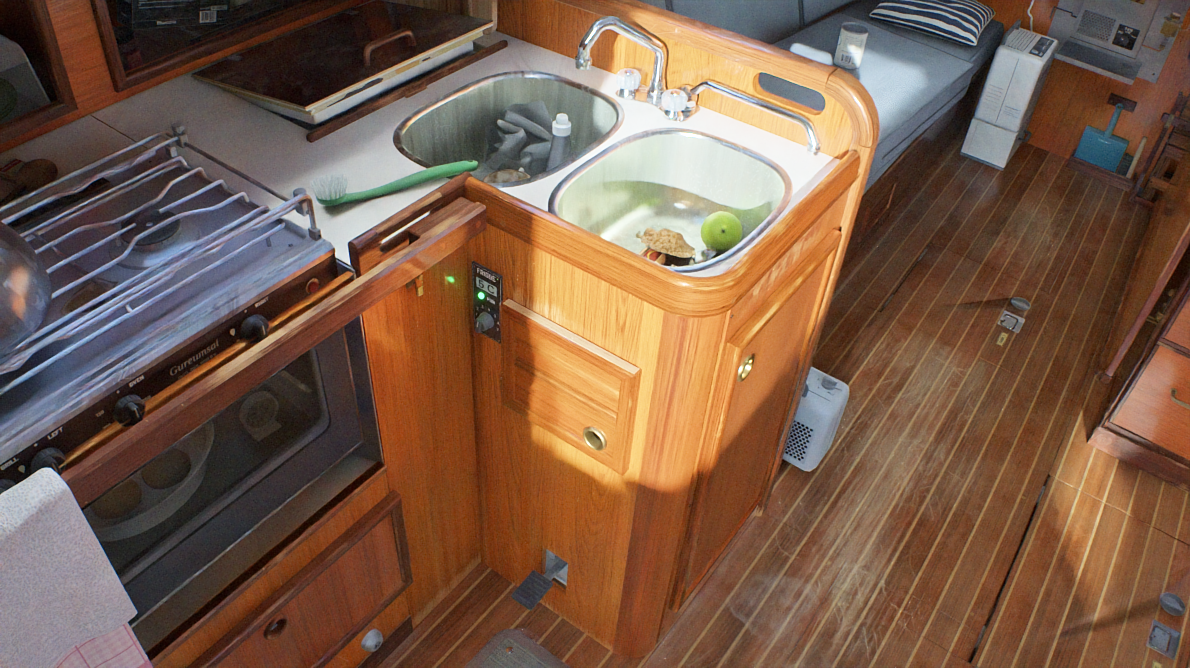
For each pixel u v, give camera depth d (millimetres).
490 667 1683
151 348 957
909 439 2189
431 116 1480
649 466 1337
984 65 3161
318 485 1388
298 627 1365
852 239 2609
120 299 914
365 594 1495
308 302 1096
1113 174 3176
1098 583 1886
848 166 1327
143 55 1552
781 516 1994
